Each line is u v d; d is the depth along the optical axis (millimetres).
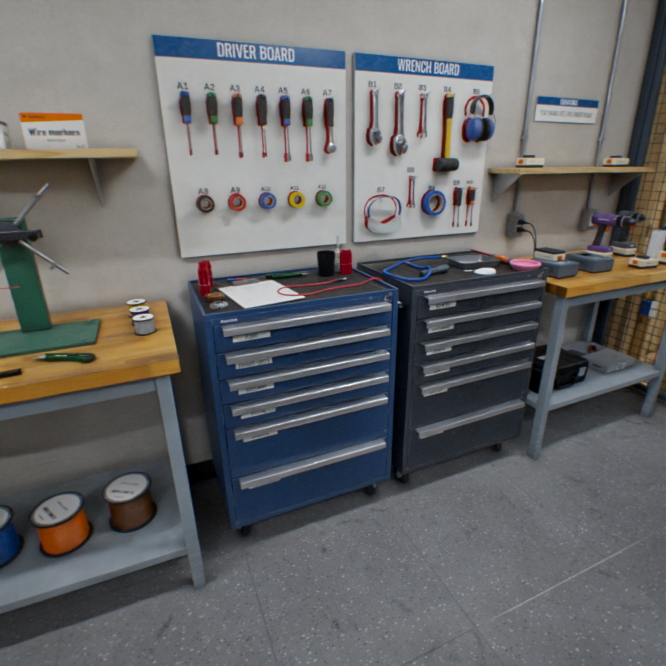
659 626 1336
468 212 2103
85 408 1696
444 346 1655
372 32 1662
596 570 1532
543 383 1989
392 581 1509
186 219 1601
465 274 1746
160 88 1433
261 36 1516
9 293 1466
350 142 1772
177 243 1633
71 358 1143
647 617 1365
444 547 1641
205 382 1620
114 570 1336
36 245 1453
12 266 1254
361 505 1853
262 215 1709
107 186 1480
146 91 1434
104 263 1555
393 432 1864
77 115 1250
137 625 1369
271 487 1587
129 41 1371
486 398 1904
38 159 1298
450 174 1992
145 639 1327
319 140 1701
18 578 1308
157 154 1509
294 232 1785
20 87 1300
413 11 1698
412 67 1753
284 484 1607
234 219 1671
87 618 1390
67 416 1678
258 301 1422
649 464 2067
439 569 1551
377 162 1829
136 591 1481
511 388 1951
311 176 1736
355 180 1816
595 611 1389
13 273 1261
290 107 1617
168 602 1443
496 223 2218
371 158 1812
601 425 2385
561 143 2218
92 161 1335
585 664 1239
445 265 1764
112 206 1506
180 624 1372
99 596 1464
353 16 1616
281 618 1388
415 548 1639
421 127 1857
